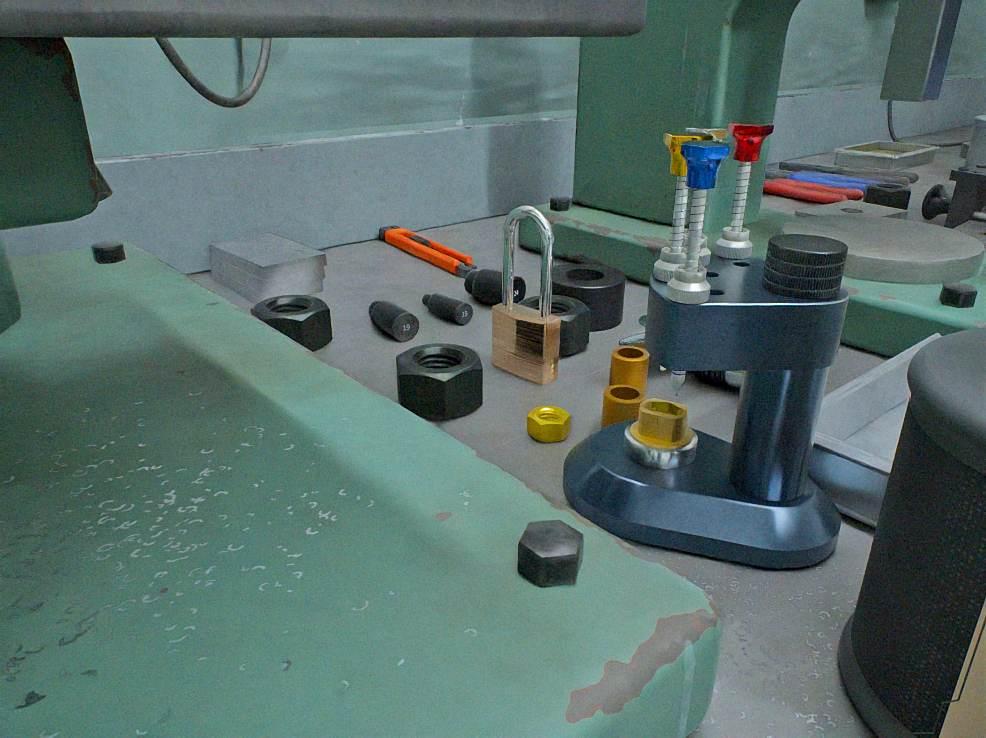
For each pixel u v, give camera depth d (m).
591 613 0.190
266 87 0.607
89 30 0.086
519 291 0.524
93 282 0.427
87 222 0.534
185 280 0.432
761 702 0.222
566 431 0.361
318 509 0.229
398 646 0.179
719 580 0.270
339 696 0.166
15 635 0.182
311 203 0.640
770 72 0.566
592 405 0.394
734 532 0.275
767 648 0.241
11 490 0.238
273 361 0.329
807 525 0.275
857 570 0.276
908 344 0.439
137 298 0.403
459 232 0.721
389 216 0.695
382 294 0.553
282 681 0.169
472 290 0.531
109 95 0.538
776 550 0.270
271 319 0.436
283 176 0.617
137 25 0.088
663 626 0.187
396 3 0.108
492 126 0.741
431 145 0.701
